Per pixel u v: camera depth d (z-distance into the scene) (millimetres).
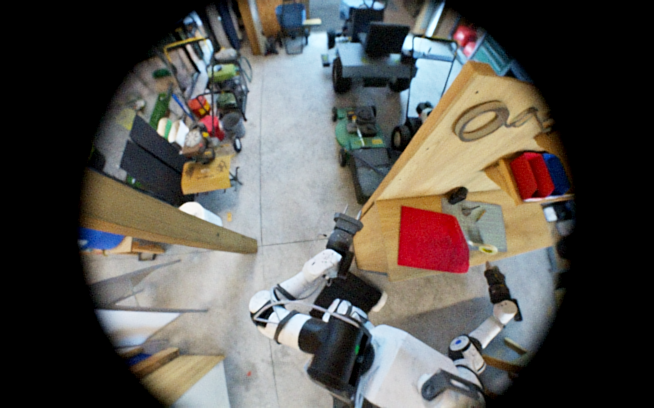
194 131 1428
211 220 1599
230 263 1723
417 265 877
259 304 513
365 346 391
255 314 481
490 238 921
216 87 2105
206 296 1634
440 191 929
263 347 1538
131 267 1665
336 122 2171
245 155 2027
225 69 1801
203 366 1282
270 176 1965
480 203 973
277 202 1892
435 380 268
